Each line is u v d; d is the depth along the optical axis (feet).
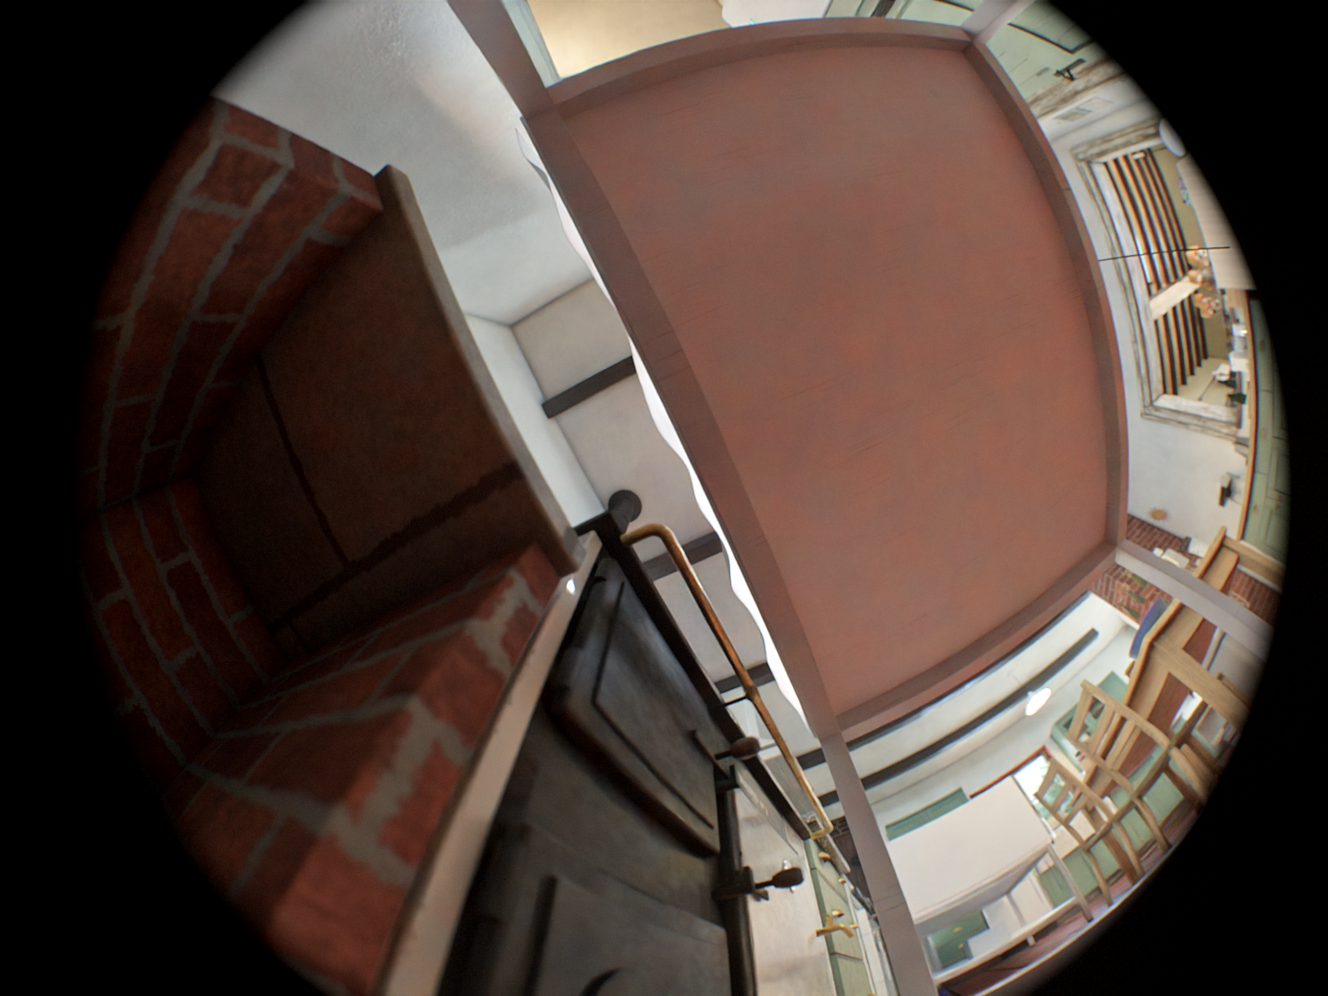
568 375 7.482
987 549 2.099
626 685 1.086
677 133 1.472
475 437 1.002
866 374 1.818
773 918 0.993
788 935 0.992
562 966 0.294
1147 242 6.481
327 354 0.916
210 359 0.660
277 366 0.913
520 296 5.971
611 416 7.714
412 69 1.068
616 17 4.840
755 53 1.248
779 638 2.049
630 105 1.413
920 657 2.326
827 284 1.697
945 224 1.560
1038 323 1.682
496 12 0.581
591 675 0.964
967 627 2.270
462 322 0.991
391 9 0.556
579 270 6.201
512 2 0.904
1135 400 5.890
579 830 0.661
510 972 0.236
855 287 1.696
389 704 0.461
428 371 0.948
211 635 0.904
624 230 1.631
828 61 1.272
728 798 1.391
